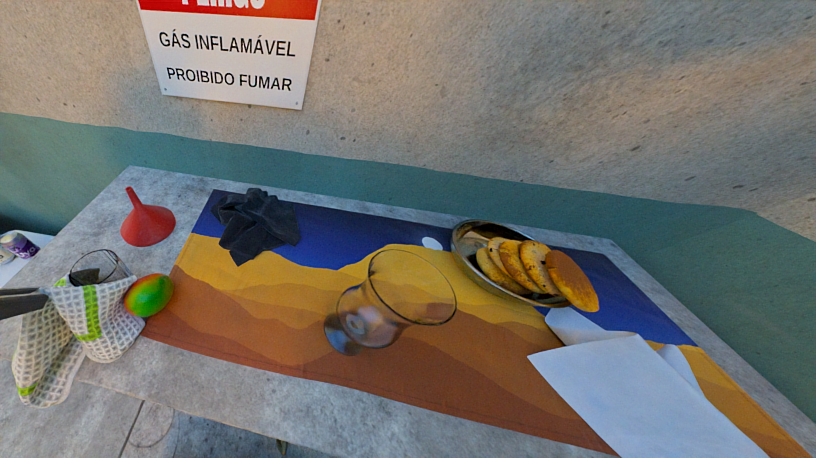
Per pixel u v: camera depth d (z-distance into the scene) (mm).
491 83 350
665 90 316
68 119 580
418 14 311
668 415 264
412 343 351
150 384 308
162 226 472
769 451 278
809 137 321
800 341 359
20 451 822
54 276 413
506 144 410
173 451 832
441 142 431
